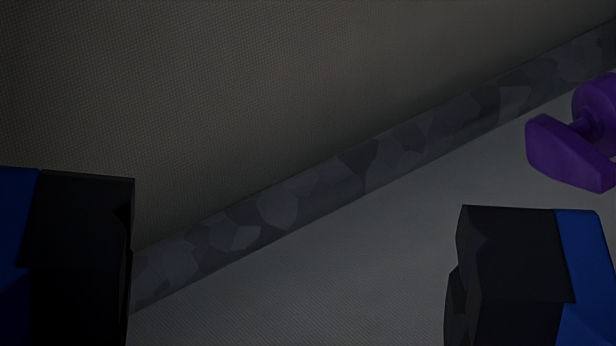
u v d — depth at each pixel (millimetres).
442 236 986
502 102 1029
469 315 147
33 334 138
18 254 135
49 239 138
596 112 638
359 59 1000
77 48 862
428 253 970
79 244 138
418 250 974
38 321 137
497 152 1065
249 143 963
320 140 1003
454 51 1054
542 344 144
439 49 1044
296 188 945
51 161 872
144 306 890
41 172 146
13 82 842
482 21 1062
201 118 932
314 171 958
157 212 932
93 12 863
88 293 136
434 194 1028
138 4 880
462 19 1049
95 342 139
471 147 1072
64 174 147
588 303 142
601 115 638
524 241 149
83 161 886
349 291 938
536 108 1112
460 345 151
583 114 643
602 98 635
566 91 1067
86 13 860
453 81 1064
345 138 1017
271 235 933
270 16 943
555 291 143
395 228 996
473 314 145
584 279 145
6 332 133
